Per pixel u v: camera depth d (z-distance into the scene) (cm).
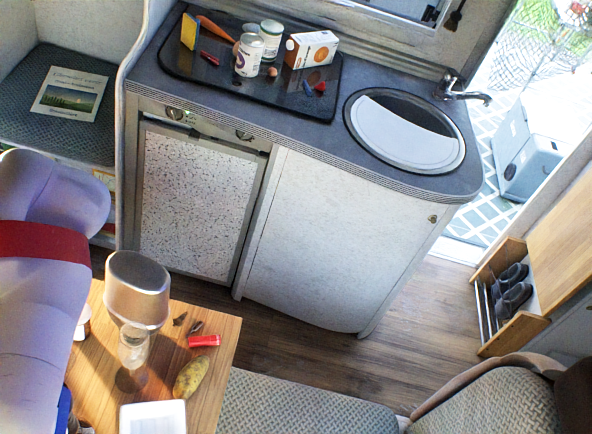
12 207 49.2
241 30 181.5
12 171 51.5
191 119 158.4
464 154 169.4
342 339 220.7
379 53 192.4
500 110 378.3
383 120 169.9
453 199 155.3
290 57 172.6
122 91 152.9
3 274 46.6
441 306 246.3
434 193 153.1
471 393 123.1
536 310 221.8
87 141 181.8
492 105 379.9
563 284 200.2
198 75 158.6
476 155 171.4
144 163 173.6
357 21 184.6
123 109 158.8
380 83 184.8
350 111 169.9
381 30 185.8
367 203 163.3
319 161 157.4
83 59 209.3
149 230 198.3
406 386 214.2
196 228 193.8
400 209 162.0
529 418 102.3
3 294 47.2
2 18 183.4
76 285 51.0
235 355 203.6
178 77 157.3
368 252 178.5
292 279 199.4
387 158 157.8
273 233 184.8
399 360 221.3
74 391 98.9
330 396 142.2
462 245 276.5
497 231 291.1
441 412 132.6
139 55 159.7
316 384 204.5
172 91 152.3
